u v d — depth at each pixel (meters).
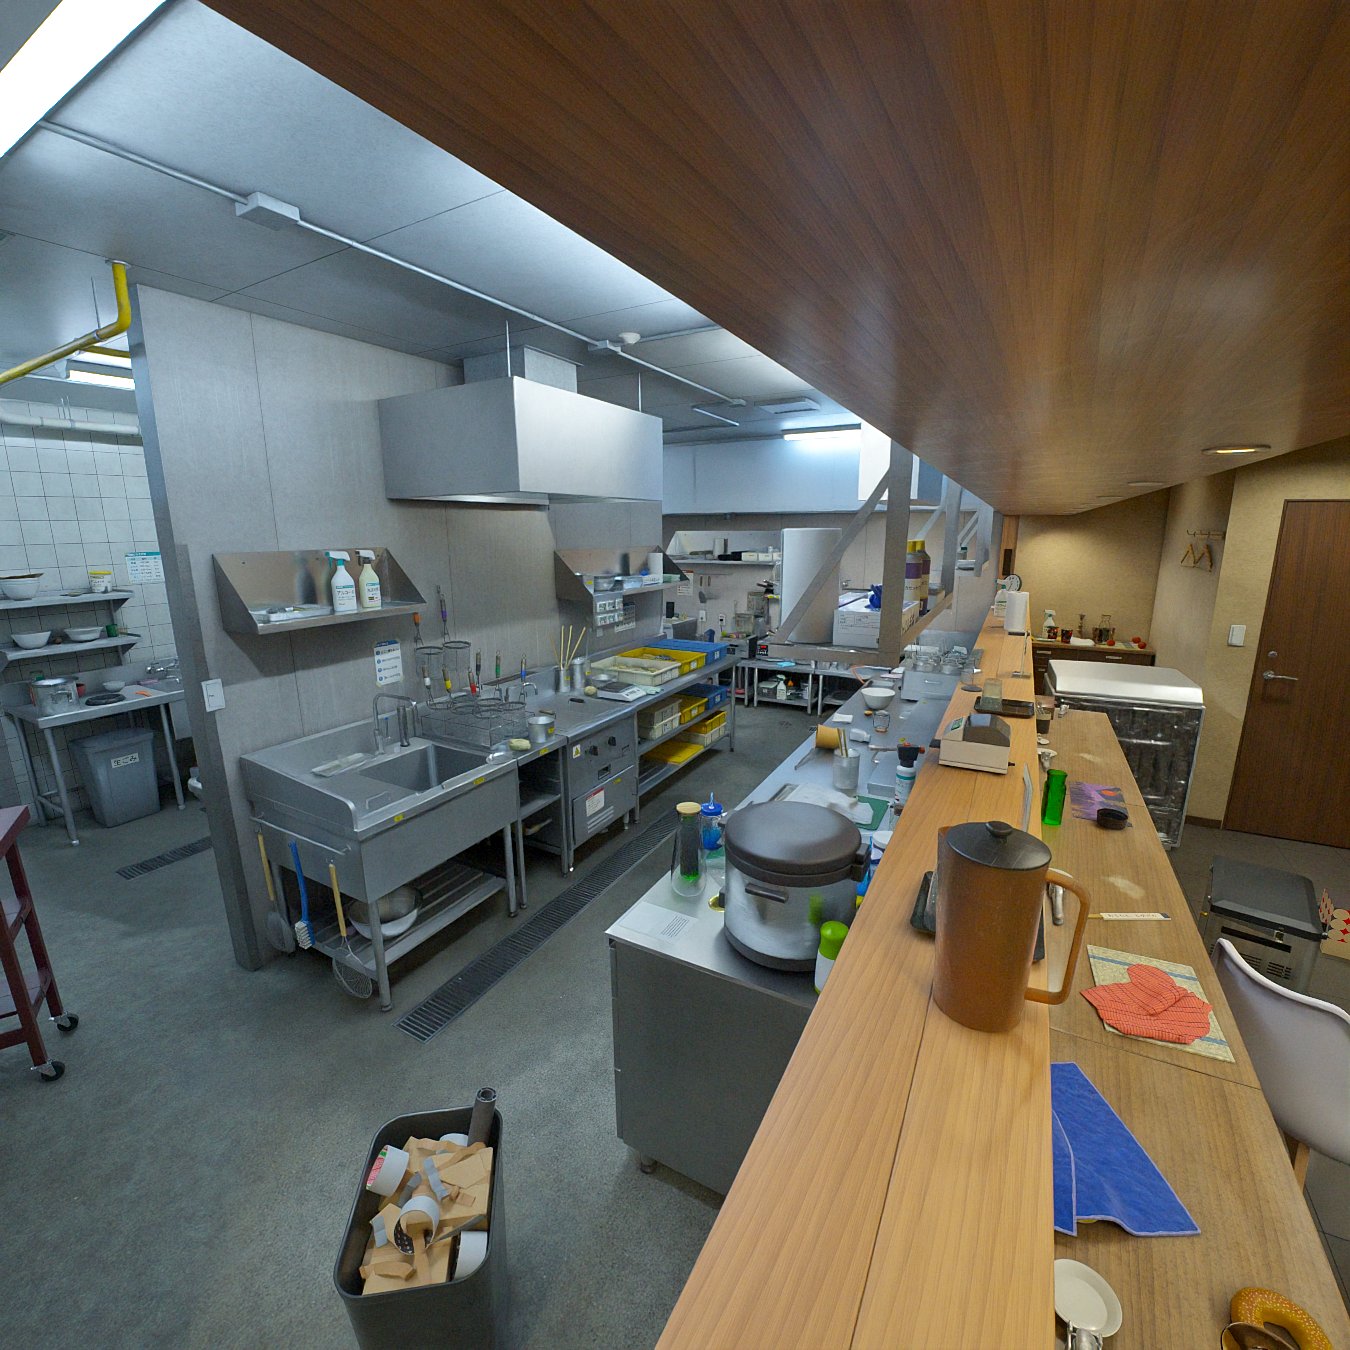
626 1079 1.721
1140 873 1.775
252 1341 1.384
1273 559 3.466
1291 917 2.162
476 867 3.222
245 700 2.532
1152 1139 0.985
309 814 2.345
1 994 2.079
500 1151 1.365
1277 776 3.639
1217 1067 1.116
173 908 3.094
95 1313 1.419
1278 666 3.542
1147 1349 0.715
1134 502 5.223
